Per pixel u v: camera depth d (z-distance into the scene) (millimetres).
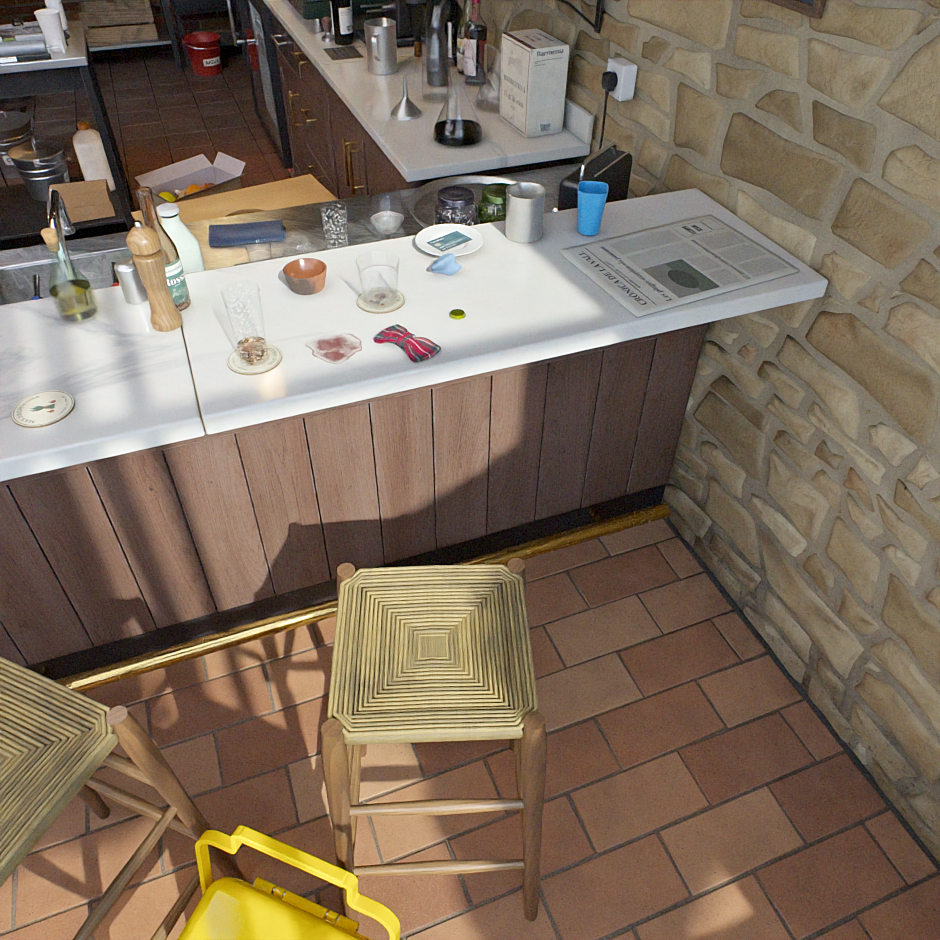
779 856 1726
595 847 1736
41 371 1338
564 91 2310
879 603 1700
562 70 2267
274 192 2581
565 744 1913
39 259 1891
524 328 1447
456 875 1690
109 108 5174
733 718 1966
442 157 2243
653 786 1836
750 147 1719
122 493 1681
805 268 1619
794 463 1841
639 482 2329
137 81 5585
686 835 1755
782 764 1879
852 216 1505
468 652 1276
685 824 1772
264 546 1933
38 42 2954
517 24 2607
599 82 2227
